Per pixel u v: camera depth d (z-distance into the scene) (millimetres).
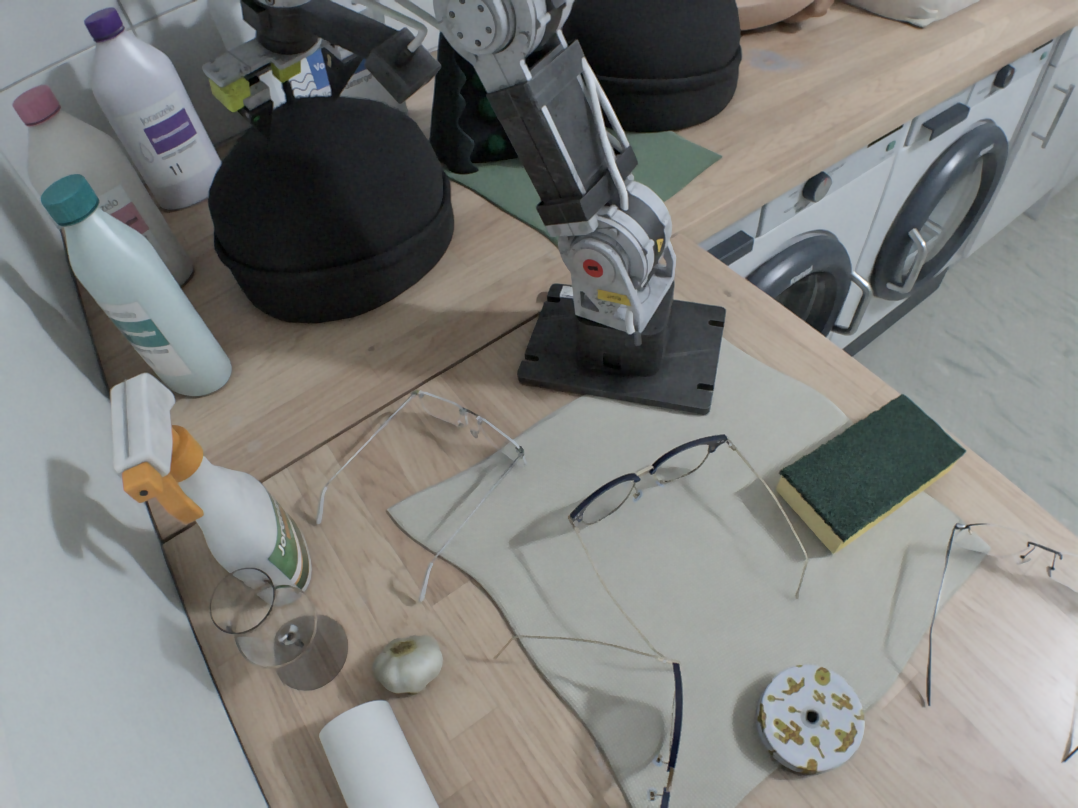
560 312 653
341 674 480
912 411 523
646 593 493
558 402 605
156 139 771
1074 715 402
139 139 764
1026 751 394
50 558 359
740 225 920
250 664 490
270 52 526
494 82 435
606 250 491
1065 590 453
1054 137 1526
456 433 597
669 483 544
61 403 524
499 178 812
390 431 605
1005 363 1663
